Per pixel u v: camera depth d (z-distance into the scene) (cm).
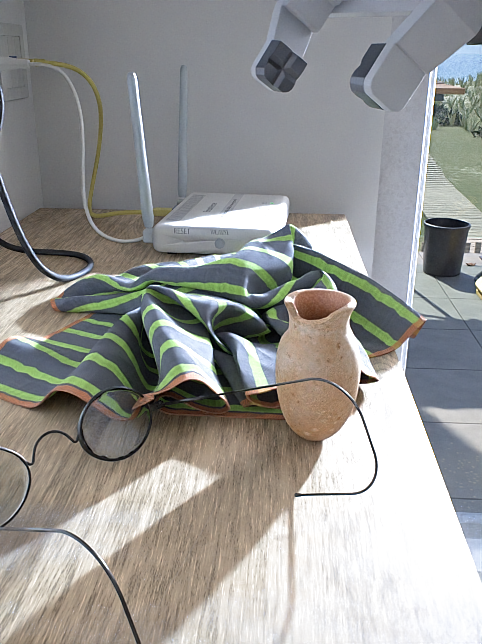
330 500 31.9
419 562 28.1
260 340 49.0
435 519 30.7
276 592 26.5
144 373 42.7
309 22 32.7
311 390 33.8
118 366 40.0
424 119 90.5
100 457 33.6
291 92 85.5
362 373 43.8
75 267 65.7
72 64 85.7
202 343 41.8
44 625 24.8
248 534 29.6
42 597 26.1
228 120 87.1
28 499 31.8
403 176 93.4
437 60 24.2
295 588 26.7
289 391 34.5
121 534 29.5
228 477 33.6
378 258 97.7
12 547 28.7
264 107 86.3
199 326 43.8
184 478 33.5
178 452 35.6
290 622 25.1
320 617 25.3
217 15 82.7
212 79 85.4
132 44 84.5
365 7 30.7
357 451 35.9
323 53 83.6
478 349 203.2
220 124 87.4
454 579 27.2
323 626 24.9
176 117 87.4
